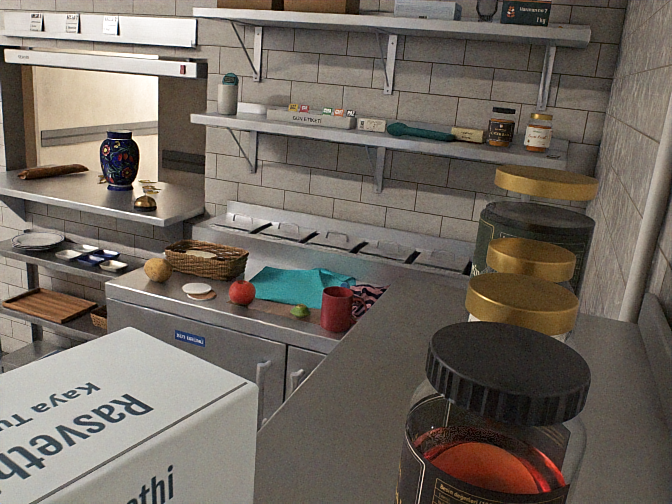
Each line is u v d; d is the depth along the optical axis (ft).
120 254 8.448
